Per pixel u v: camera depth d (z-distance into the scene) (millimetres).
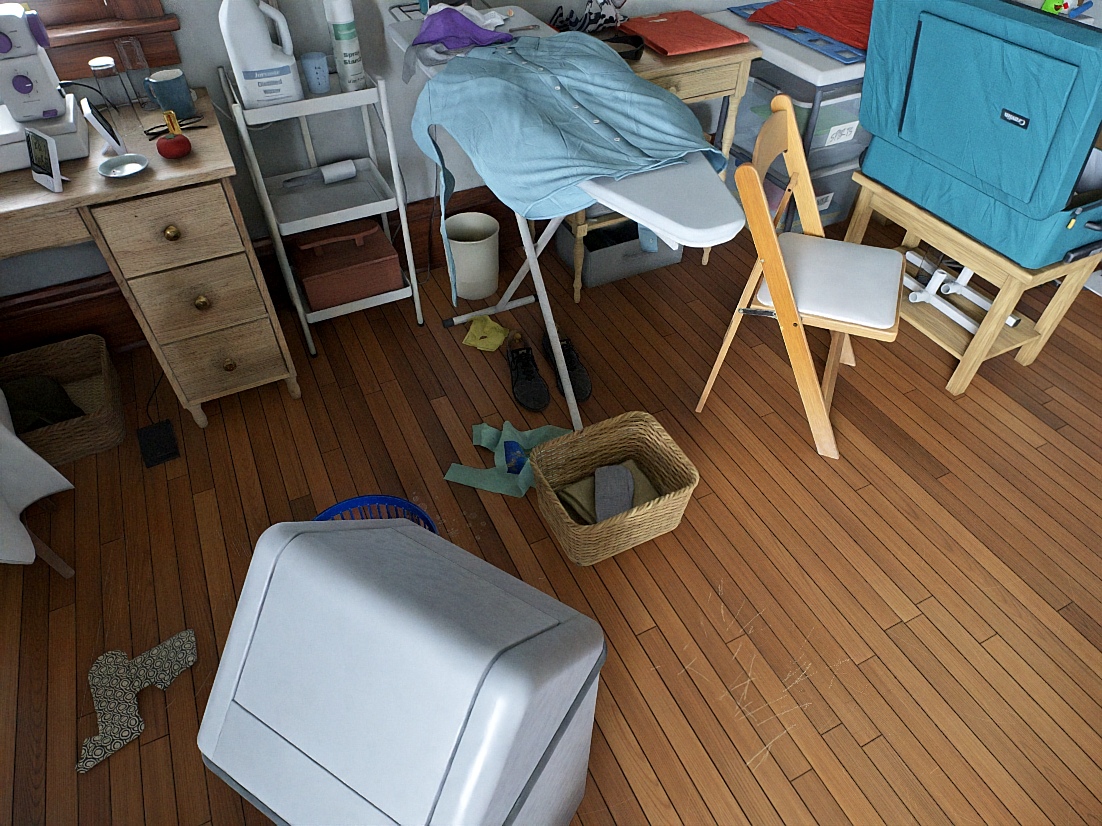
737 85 2123
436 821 655
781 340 2296
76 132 1529
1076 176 1548
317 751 710
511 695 630
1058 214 1652
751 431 2008
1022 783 1348
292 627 723
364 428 2016
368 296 2218
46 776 1357
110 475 1892
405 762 668
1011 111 1548
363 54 2025
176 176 1511
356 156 2211
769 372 2185
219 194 1599
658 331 2328
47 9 1672
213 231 1648
